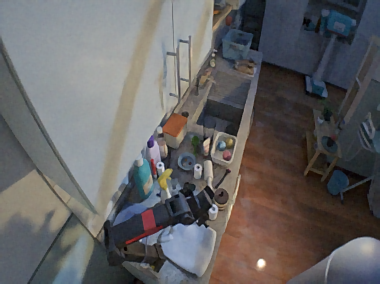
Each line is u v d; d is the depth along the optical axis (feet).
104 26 0.984
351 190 6.676
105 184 1.353
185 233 3.030
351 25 8.027
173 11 1.685
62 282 2.202
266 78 11.919
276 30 11.346
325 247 5.398
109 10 0.981
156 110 1.881
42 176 1.718
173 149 4.214
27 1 0.552
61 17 0.719
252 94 5.540
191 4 2.017
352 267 2.369
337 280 2.534
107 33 1.022
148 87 1.630
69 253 2.285
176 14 1.756
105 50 1.047
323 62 9.820
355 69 10.170
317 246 5.452
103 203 1.373
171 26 1.729
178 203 1.874
